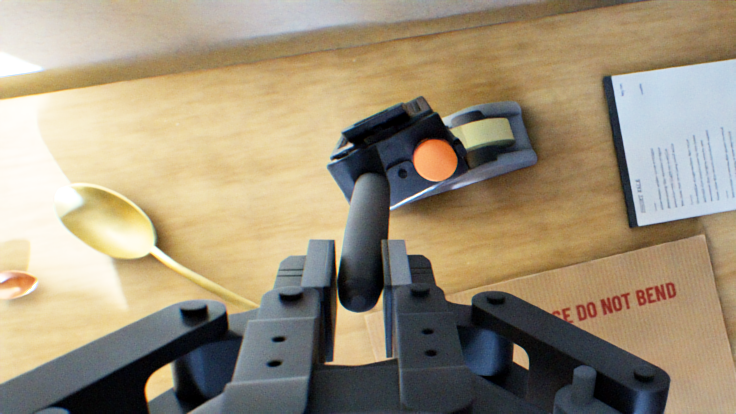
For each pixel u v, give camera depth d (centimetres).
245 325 14.4
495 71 60.5
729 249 64.7
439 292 16.2
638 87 61.8
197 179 56.4
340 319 58.7
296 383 10.6
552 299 60.5
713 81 63.0
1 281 53.9
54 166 54.6
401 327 13.3
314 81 57.9
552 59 61.3
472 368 16.3
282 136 57.5
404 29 62.8
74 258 55.0
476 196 60.5
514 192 61.0
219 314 13.7
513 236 61.1
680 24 63.3
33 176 54.3
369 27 60.6
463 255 60.4
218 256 56.9
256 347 11.9
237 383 10.4
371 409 11.6
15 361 54.4
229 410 9.8
